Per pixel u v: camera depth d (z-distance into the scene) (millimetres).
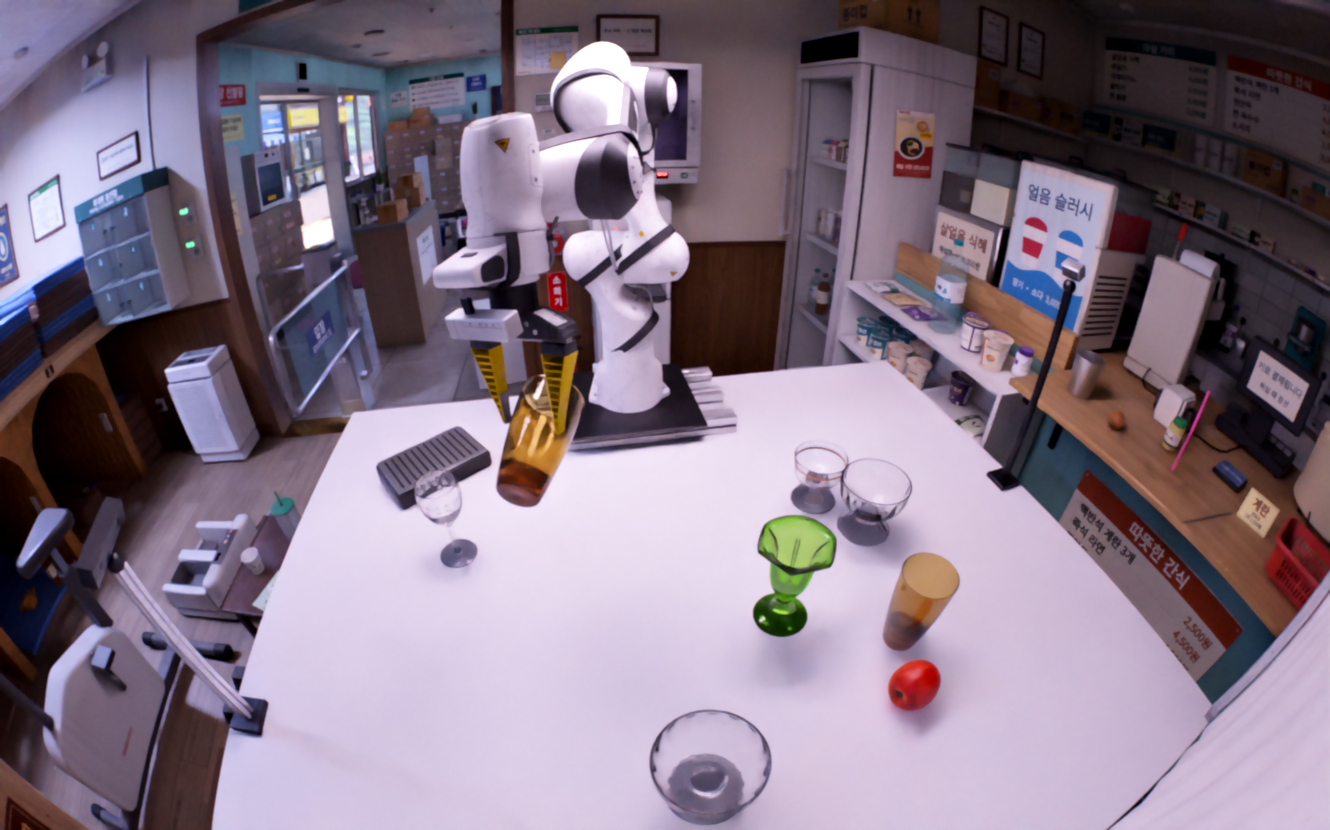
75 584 676
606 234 1000
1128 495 1037
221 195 1769
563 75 660
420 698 574
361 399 2604
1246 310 1666
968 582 768
